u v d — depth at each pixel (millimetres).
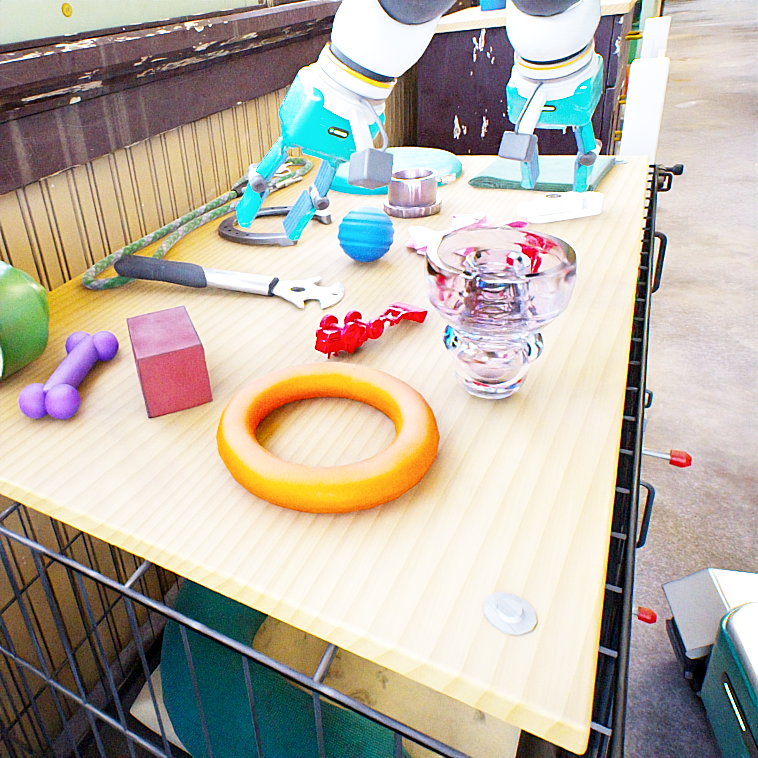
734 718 687
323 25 1275
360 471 351
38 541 843
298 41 1233
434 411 430
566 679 259
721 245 2061
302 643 894
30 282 553
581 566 306
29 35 704
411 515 350
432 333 525
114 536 377
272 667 302
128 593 352
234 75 1067
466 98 1671
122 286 714
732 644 701
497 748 750
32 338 531
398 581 312
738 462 1213
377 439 412
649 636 932
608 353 463
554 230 686
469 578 308
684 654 836
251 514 367
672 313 1729
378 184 454
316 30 1274
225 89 1049
